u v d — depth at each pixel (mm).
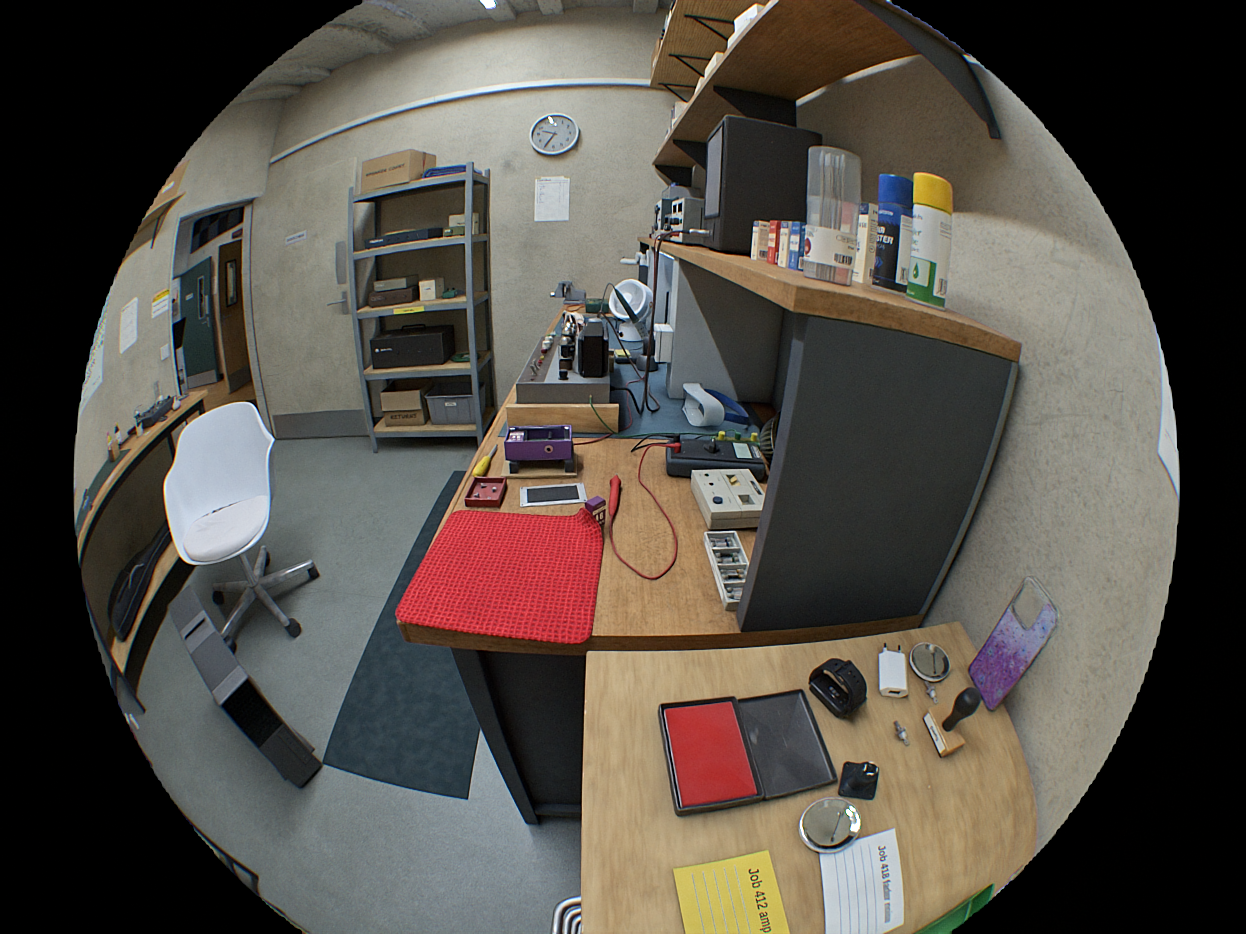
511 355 2982
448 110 2055
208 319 4226
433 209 2432
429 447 2932
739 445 901
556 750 808
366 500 2362
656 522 747
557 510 766
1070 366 291
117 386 1021
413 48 1664
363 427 3023
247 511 1417
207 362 4569
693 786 318
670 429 1054
